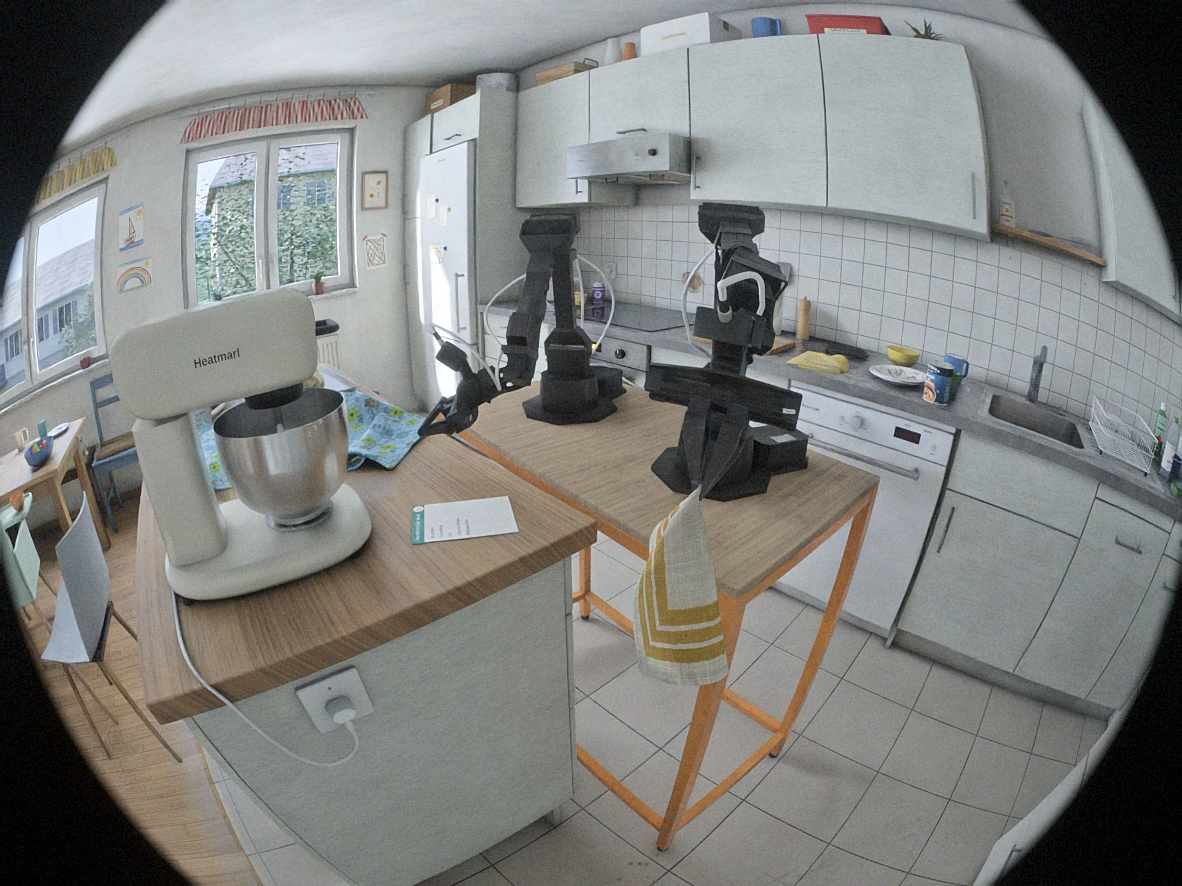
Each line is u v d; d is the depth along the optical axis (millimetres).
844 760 1136
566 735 899
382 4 1527
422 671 609
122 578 1614
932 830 778
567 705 867
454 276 2719
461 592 598
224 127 2114
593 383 1158
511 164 2655
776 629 1727
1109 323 1022
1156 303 652
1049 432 1257
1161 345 783
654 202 2505
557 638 787
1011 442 1070
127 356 399
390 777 608
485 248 2723
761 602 1879
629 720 1378
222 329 477
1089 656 848
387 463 879
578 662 1614
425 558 641
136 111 1401
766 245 2126
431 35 2065
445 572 616
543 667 784
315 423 562
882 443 1417
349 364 3392
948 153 1152
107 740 735
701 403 482
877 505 1474
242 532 594
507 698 744
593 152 2075
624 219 2669
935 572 1356
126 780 636
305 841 502
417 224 3190
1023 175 1155
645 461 944
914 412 1294
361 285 3284
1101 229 907
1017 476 1096
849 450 1463
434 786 679
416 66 2557
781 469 890
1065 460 931
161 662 374
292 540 592
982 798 798
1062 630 967
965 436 1214
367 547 654
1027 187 1162
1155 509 647
